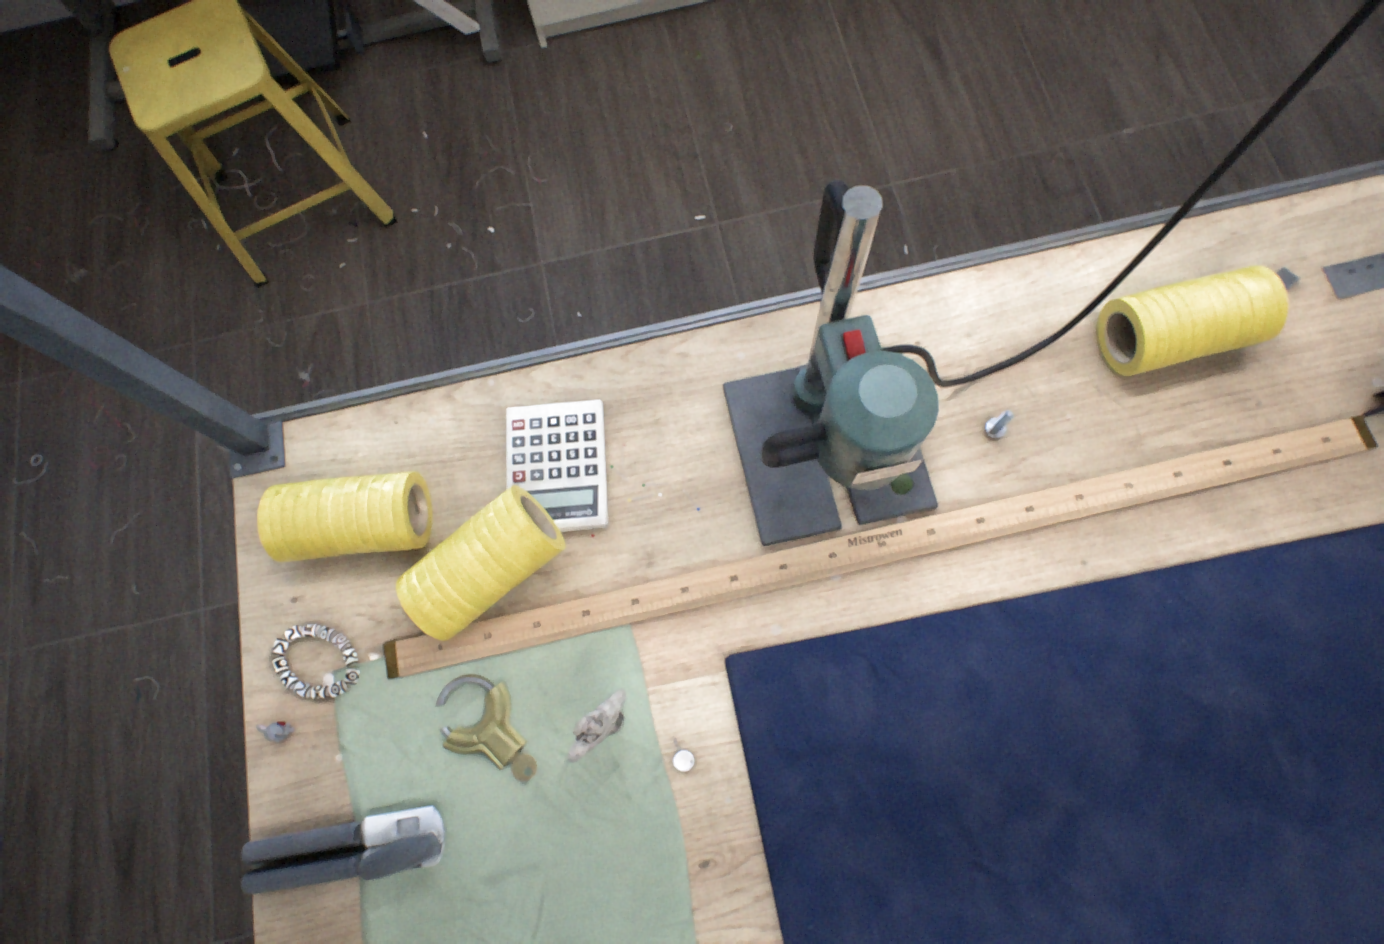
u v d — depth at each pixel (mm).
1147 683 729
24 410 1902
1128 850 691
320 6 2015
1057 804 705
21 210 2073
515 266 1922
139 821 1613
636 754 748
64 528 1808
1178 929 672
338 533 760
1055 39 2001
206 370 1899
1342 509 768
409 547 779
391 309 1912
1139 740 715
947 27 2034
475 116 2058
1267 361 815
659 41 2086
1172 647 736
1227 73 1938
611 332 1853
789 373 837
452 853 734
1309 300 831
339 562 823
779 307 870
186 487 1816
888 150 1942
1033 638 747
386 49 2141
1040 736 722
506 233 1950
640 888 715
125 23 2234
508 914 717
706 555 798
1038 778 712
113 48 1601
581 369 866
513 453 832
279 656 788
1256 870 680
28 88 2190
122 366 654
